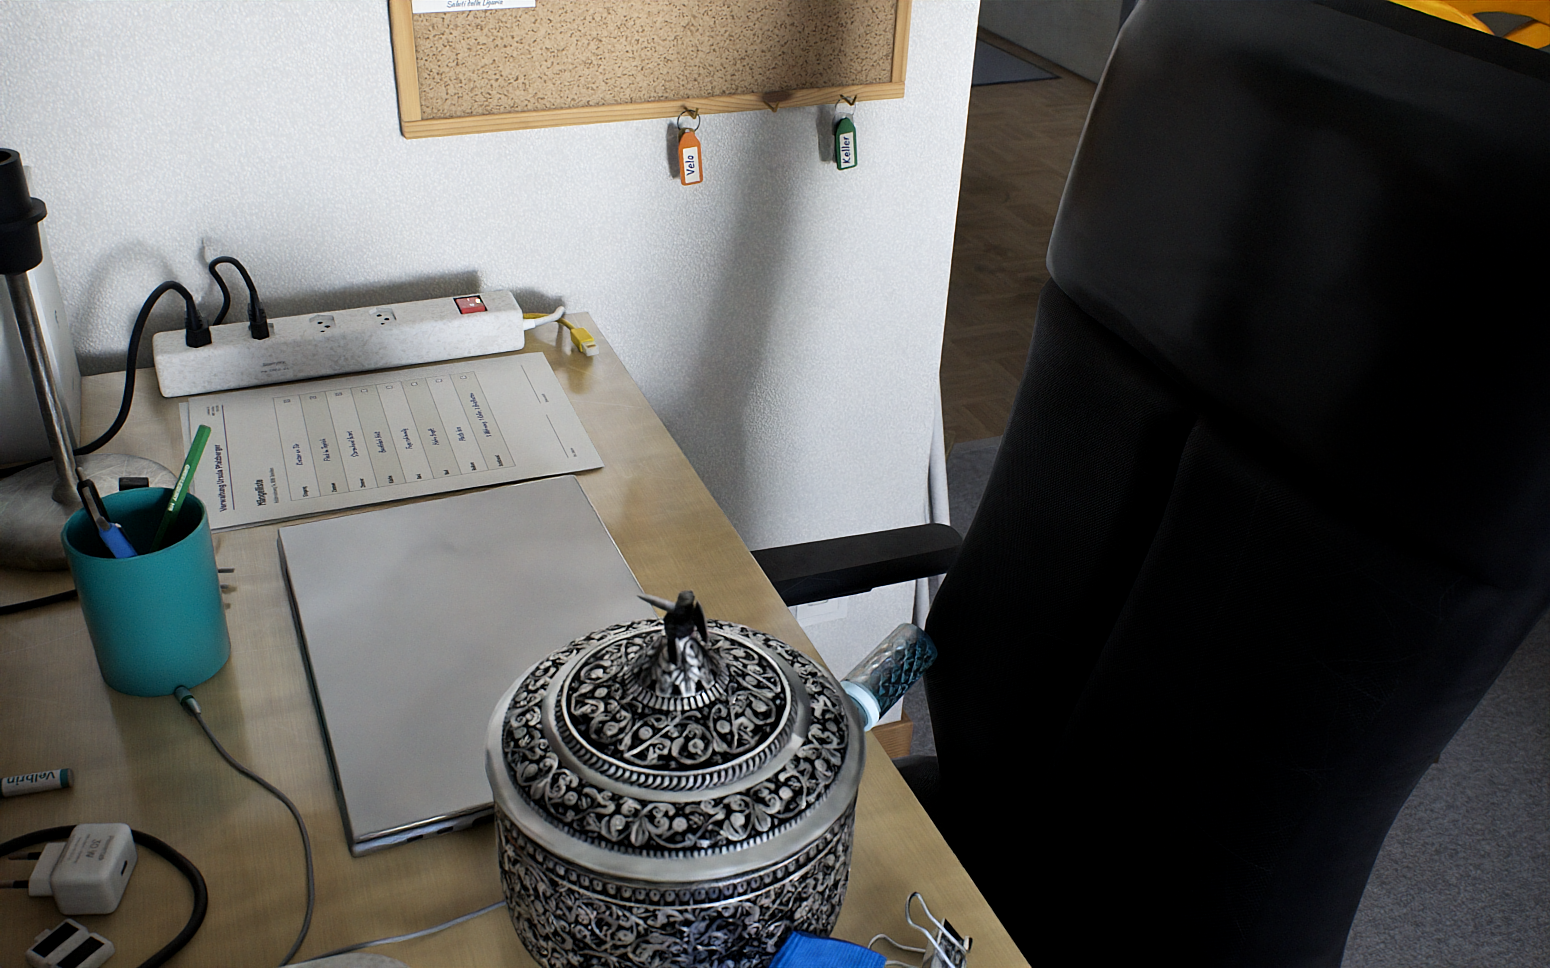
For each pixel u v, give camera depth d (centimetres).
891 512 169.5
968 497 248.5
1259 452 79.1
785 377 154.0
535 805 61.8
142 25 113.7
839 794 63.7
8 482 101.7
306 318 121.6
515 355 125.3
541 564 95.2
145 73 115.5
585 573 94.5
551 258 136.9
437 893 72.8
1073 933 96.8
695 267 143.2
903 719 188.5
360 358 121.1
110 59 114.1
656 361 147.0
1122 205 88.5
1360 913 170.0
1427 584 69.3
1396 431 69.3
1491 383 65.0
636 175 135.8
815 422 158.5
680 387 149.7
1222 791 80.1
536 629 89.1
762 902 61.9
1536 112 65.1
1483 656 70.1
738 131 137.4
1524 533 65.6
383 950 69.6
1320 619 74.3
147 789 78.5
